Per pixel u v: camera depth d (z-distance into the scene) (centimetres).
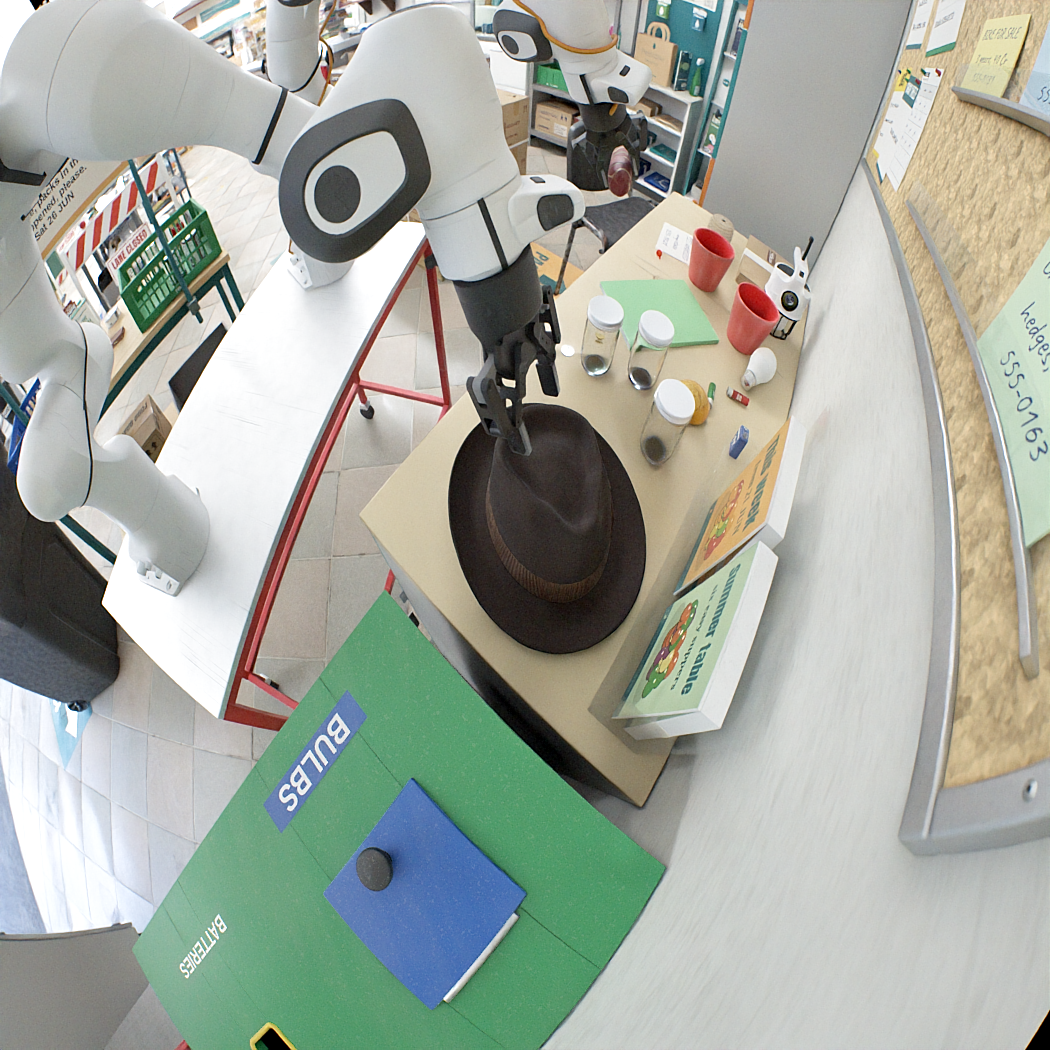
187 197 320.4
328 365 74.0
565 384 66.1
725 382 68.7
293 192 19.2
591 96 41.7
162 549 48.0
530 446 41.1
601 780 48.5
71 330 24.3
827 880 11.4
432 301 114.0
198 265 98.6
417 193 22.5
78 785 83.8
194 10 470.0
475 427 58.5
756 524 34.4
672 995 15.1
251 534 58.6
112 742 99.3
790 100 70.0
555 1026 20.7
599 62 37.4
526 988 22.5
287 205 19.9
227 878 23.6
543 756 102.8
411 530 54.5
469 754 31.4
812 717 21.3
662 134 253.2
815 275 89.9
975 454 11.0
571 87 42.6
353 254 23.9
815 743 19.3
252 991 18.6
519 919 25.4
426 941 23.6
